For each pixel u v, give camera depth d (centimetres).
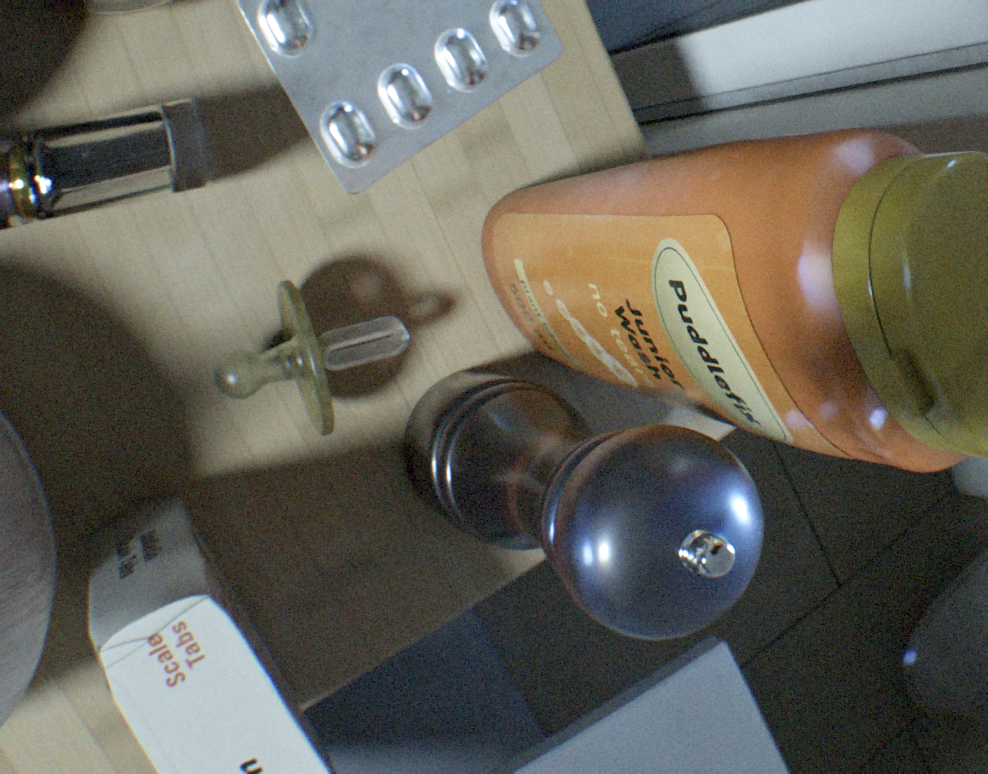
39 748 25.7
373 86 34.8
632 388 31.7
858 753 142.5
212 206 31.2
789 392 23.3
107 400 28.3
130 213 29.5
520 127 37.9
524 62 38.1
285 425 31.8
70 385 27.7
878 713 145.3
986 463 151.9
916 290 19.3
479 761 108.5
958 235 20.0
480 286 36.5
